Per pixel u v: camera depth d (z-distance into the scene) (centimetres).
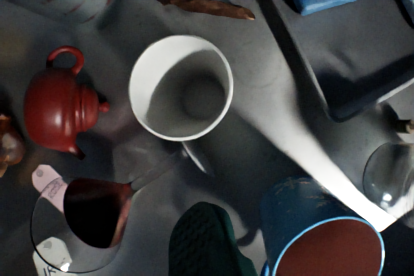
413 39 29.3
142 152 24.3
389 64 28.4
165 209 23.7
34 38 24.5
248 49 26.9
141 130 24.6
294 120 26.4
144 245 22.8
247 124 25.8
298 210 16.3
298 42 24.9
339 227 21.3
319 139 26.4
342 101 27.1
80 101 19.5
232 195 24.7
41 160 22.7
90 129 24.0
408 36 29.3
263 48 27.1
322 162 26.1
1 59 23.8
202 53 18.1
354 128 26.9
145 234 23.0
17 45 24.2
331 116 24.2
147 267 22.4
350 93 27.3
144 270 22.3
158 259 22.7
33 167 22.5
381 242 13.6
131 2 26.4
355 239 17.8
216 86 25.5
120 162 23.9
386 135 27.2
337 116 24.7
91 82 24.7
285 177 25.2
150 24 26.2
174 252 6.7
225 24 27.1
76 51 21.4
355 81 27.5
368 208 25.8
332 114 24.2
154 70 17.5
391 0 29.8
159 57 16.9
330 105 26.8
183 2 25.2
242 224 24.3
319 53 27.5
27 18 24.7
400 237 114.0
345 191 25.9
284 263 18.9
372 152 26.8
